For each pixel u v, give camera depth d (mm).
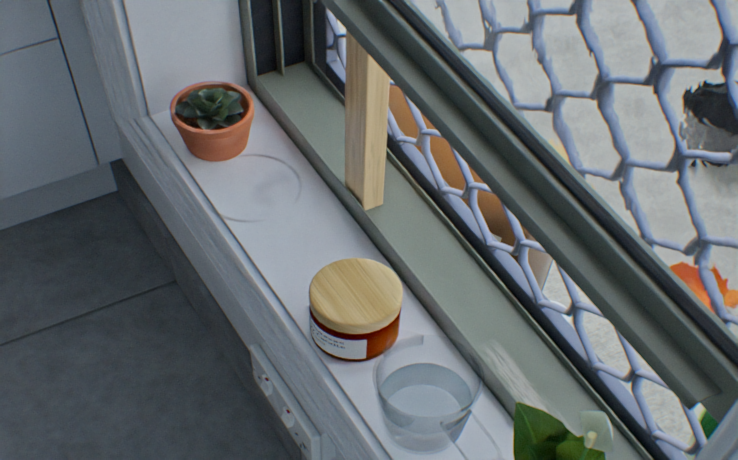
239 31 1032
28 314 1317
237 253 980
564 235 662
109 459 1208
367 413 883
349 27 770
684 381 604
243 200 1009
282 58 1067
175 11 975
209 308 1224
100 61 1057
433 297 918
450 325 911
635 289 631
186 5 976
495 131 692
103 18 978
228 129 988
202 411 1245
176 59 1024
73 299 1331
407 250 965
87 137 1250
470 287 943
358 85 859
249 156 1040
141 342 1297
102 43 1020
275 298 952
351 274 879
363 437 876
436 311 925
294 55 1087
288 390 1005
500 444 869
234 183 1021
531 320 916
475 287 943
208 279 1203
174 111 1000
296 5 1032
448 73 714
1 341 1294
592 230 643
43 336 1299
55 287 1340
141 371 1274
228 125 1001
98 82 1194
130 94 1049
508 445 869
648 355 616
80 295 1334
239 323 1162
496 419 882
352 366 908
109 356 1285
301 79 1085
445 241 971
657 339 620
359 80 852
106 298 1332
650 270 619
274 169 1032
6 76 1124
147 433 1228
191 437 1226
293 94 1073
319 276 878
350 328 858
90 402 1249
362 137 904
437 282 945
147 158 1089
